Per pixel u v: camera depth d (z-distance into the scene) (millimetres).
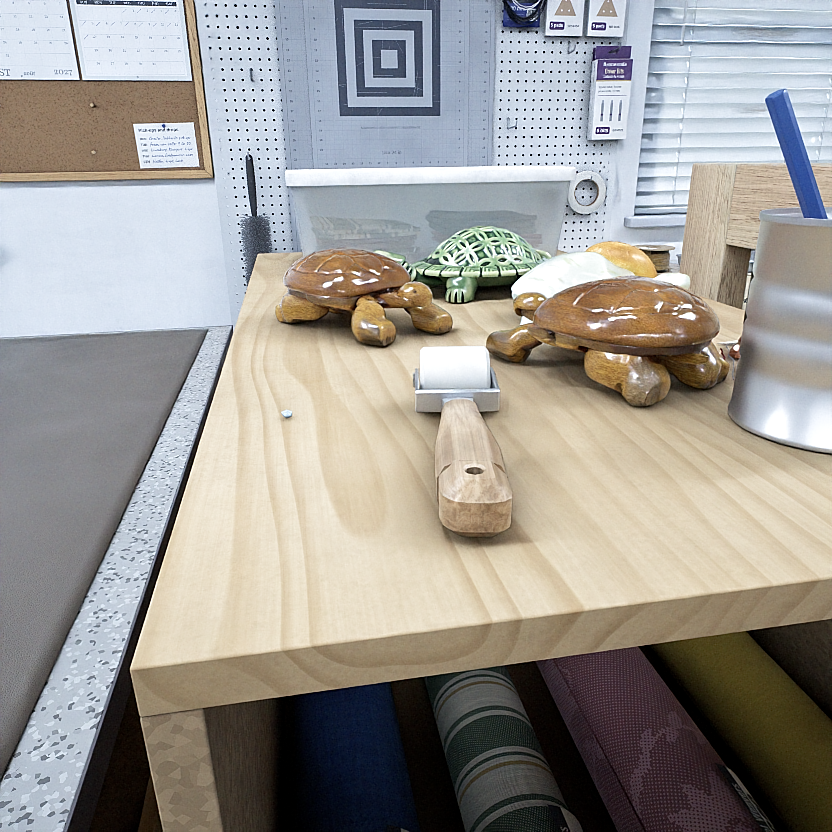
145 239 1952
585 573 225
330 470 303
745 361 339
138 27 1757
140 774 542
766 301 317
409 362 462
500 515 238
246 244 1907
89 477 543
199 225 1964
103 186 1884
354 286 510
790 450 316
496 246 668
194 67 1808
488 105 1959
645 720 443
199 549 243
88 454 586
